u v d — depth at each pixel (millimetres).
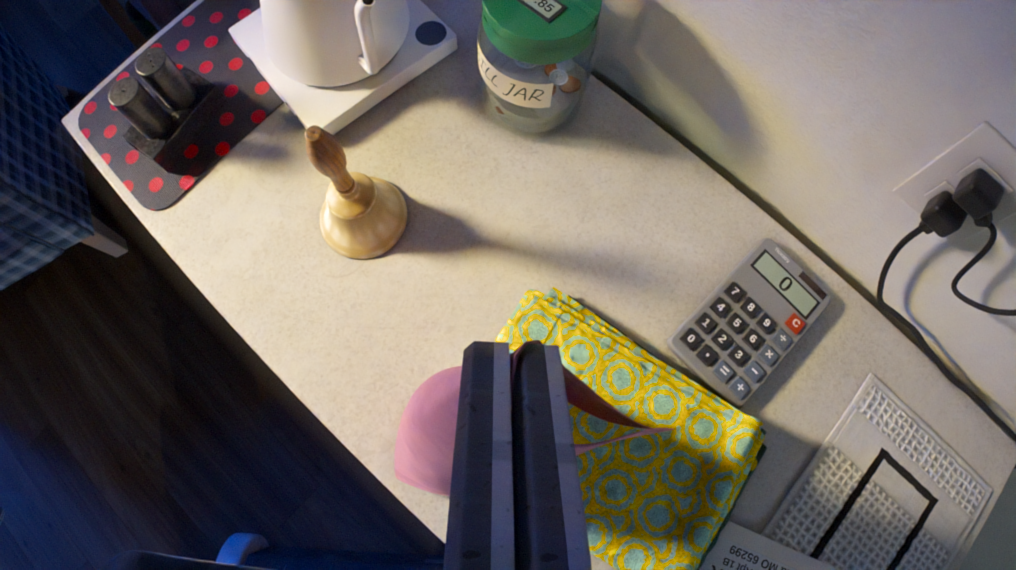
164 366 1247
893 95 382
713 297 521
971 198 355
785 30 413
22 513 1142
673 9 481
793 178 532
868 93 398
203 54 596
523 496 84
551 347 117
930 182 405
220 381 1241
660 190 562
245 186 556
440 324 523
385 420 499
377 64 502
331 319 522
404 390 506
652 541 441
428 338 519
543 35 433
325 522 1168
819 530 475
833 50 394
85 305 1280
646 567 431
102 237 1212
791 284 526
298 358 512
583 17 438
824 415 505
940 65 335
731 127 544
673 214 555
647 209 556
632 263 541
